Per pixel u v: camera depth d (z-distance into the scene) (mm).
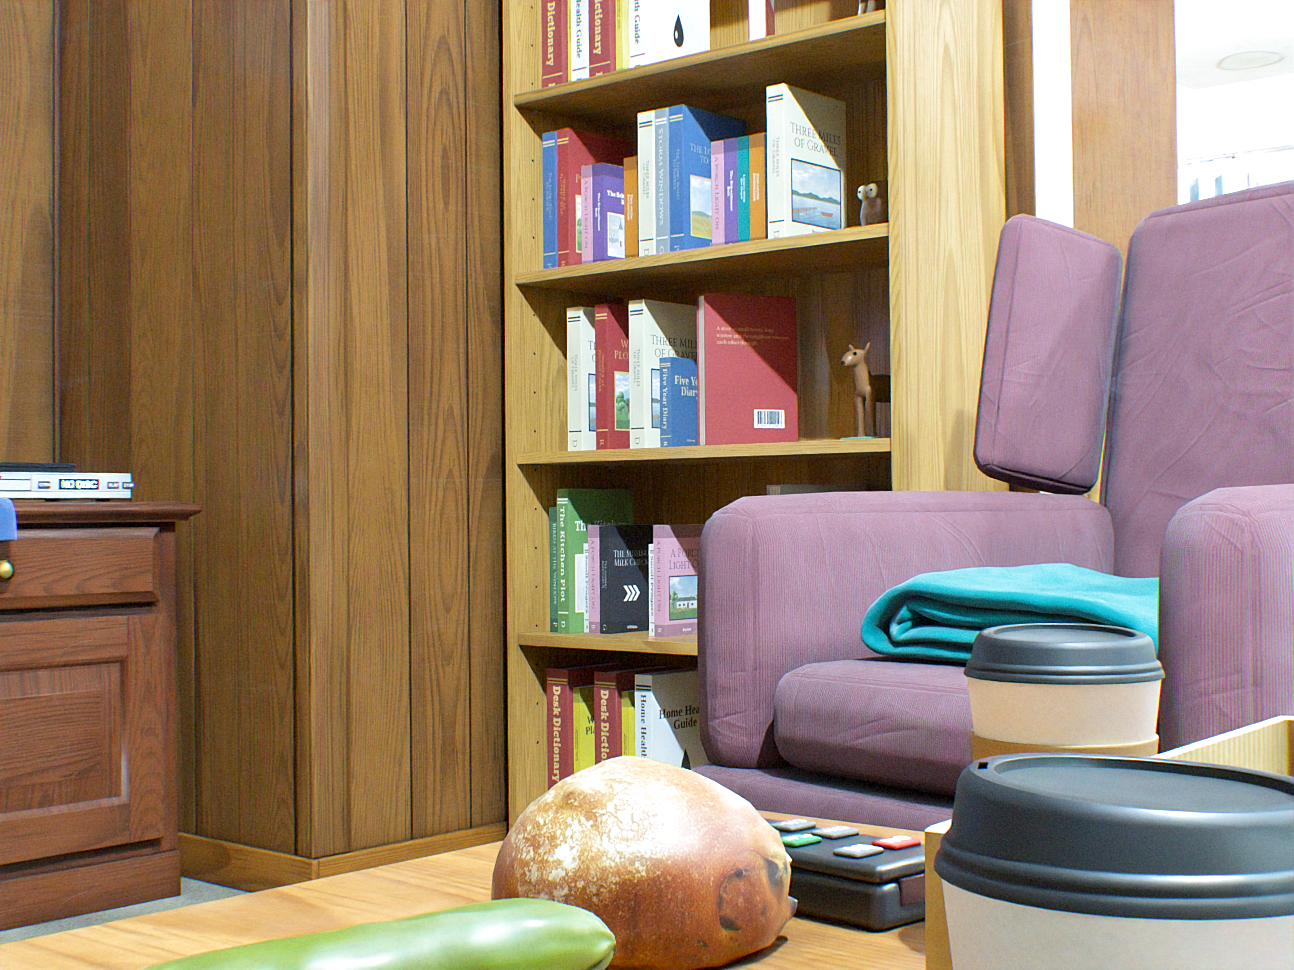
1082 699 555
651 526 2872
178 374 2792
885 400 2508
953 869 263
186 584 2774
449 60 2792
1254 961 240
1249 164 7574
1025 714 562
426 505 2740
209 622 2733
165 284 2818
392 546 2685
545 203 2853
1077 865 246
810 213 2583
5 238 2952
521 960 472
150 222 2847
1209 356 2064
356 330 2638
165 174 2820
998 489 2532
